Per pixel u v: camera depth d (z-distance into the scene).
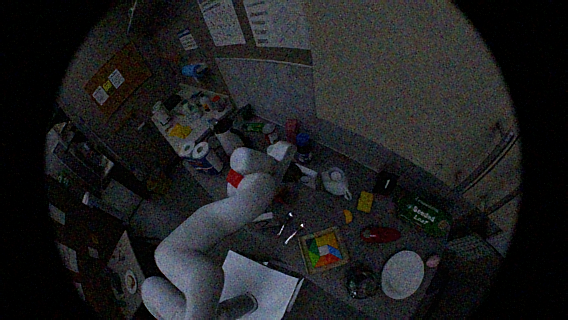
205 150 0.809
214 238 0.294
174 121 1.435
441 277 0.659
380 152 0.678
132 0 0.546
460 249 0.519
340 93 0.266
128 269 0.852
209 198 1.955
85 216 1.035
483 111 0.092
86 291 0.375
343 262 0.595
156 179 1.933
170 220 1.887
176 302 0.199
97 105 0.970
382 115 0.240
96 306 0.365
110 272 0.809
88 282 0.480
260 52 0.668
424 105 0.169
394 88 0.188
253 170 0.453
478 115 0.102
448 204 0.532
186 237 0.254
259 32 0.562
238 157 0.435
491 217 0.139
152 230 1.849
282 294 0.637
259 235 0.741
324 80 0.265
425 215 0.517
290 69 0.648
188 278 0.190
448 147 0.176
